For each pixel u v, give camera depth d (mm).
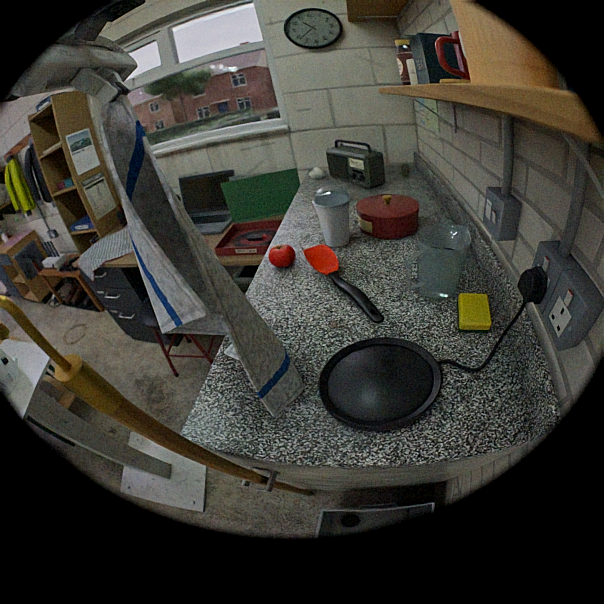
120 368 1517
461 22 123
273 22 1017
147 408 1238
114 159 221
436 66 360
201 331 457
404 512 577
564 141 234
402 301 551
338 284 618
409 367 396
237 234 1285
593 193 195
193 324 435
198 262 277
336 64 1124
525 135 337
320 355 472
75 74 160
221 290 309
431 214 849
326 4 913
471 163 633
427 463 253
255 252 1102
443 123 804
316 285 646
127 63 228
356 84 1171
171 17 1058
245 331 337
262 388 350
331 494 745
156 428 193
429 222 808
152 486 767
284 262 707
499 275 468
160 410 1229
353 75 1145
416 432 303
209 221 1432
